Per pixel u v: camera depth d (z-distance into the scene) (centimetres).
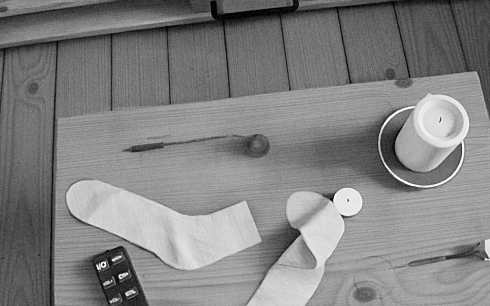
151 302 65.6
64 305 66.1
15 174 116.0
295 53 121.5
